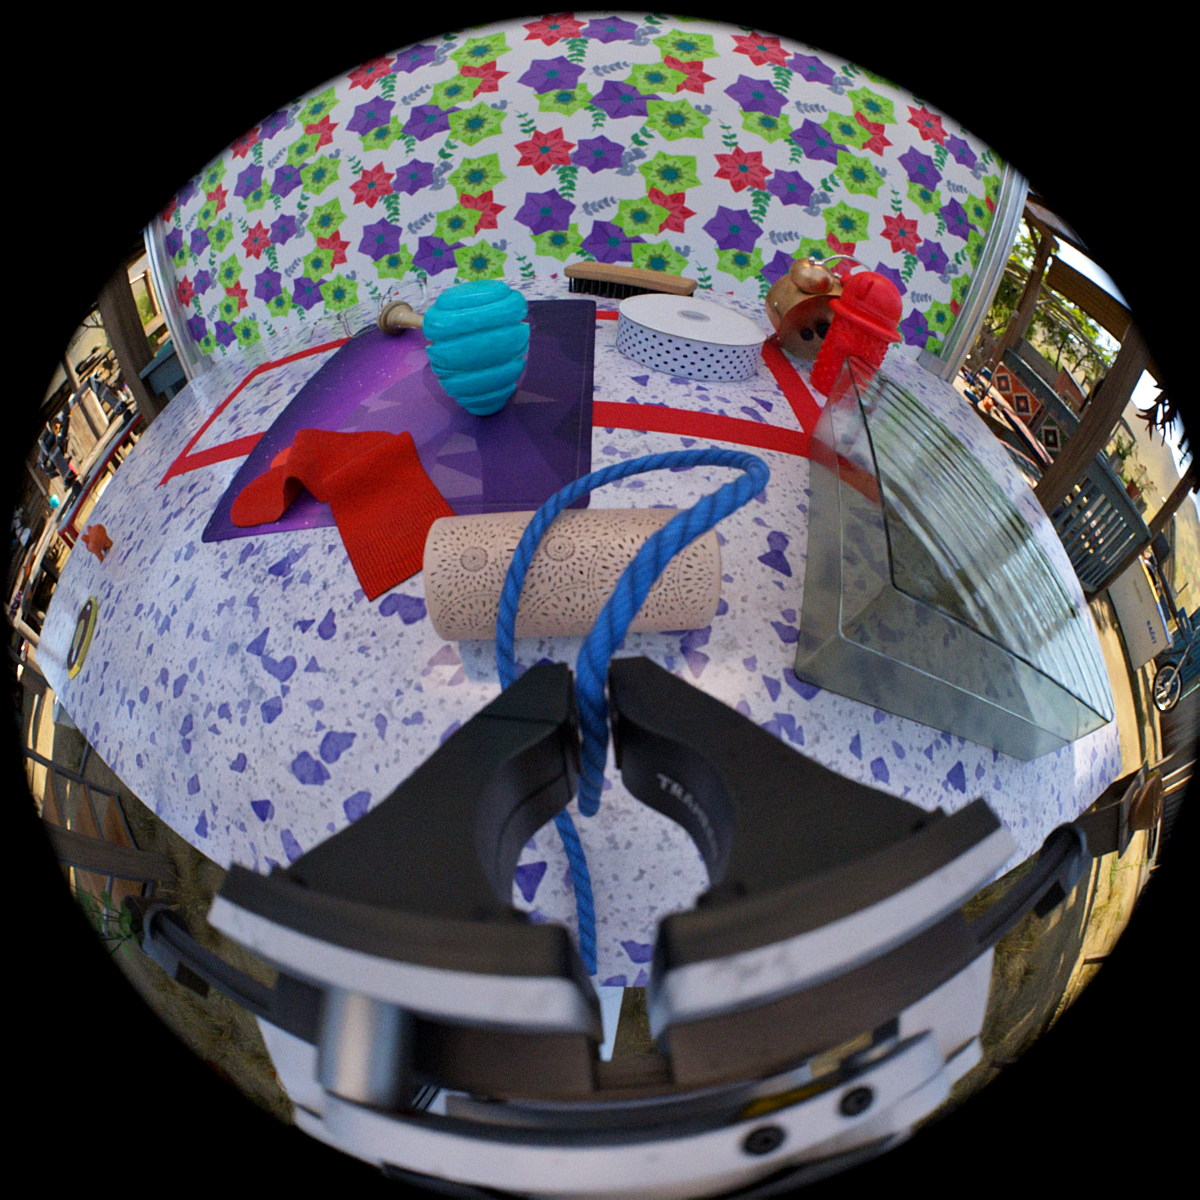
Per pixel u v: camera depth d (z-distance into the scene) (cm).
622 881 13.6
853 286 22.2
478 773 5.8
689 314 31.3
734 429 27.3
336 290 42.5
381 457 21.3
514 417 26.2
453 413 26.4
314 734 15.2
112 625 15.5
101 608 15.9
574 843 13.7
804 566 21.4
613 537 14.8
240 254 25.7
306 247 32.0
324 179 20.7
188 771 12.6
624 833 14.6
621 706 7.5
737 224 36.8
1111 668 115.4
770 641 19.0
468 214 35.7
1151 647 88.5
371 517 21.0
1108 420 36.6
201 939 41.8
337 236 32.7
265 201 18.2
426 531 20.6
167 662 15.3
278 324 44.3
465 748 6.4
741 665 18.3
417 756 15.4
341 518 20.7
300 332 42.6
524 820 6.9
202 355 41.5
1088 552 107.9
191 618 17.1
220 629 17.1
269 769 13.9
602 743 9.0
